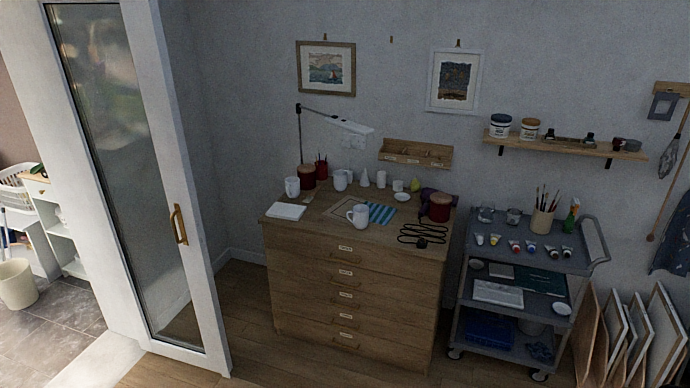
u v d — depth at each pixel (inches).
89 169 70.77
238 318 102.88
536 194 84.24
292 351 93.76
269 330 99.35
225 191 113.92
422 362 84.49
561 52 71.15
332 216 82.05
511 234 80.73
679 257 77.08
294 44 87.37
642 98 70.04
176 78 92.13
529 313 77.59
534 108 76.86
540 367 82.40
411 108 85.04
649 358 80.84
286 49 88.52
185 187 64.90
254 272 118.72
